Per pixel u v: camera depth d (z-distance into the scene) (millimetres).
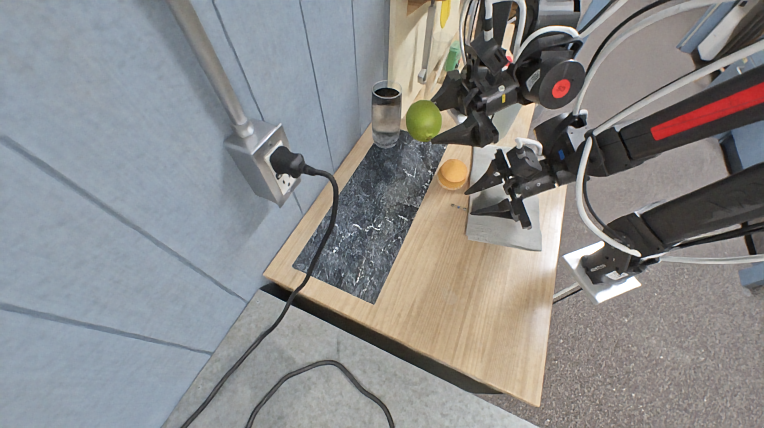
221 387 424
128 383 322
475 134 459
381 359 445
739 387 1190
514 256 521
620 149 371
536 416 1130
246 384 426
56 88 185
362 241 534
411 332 448
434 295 481
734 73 1924
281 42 350
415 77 903
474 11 582
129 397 330
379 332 463
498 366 423
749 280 1400
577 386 1187
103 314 267
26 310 214
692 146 1968
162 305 326
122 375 310
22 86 171
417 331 449
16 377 221
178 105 261
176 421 401
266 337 461
